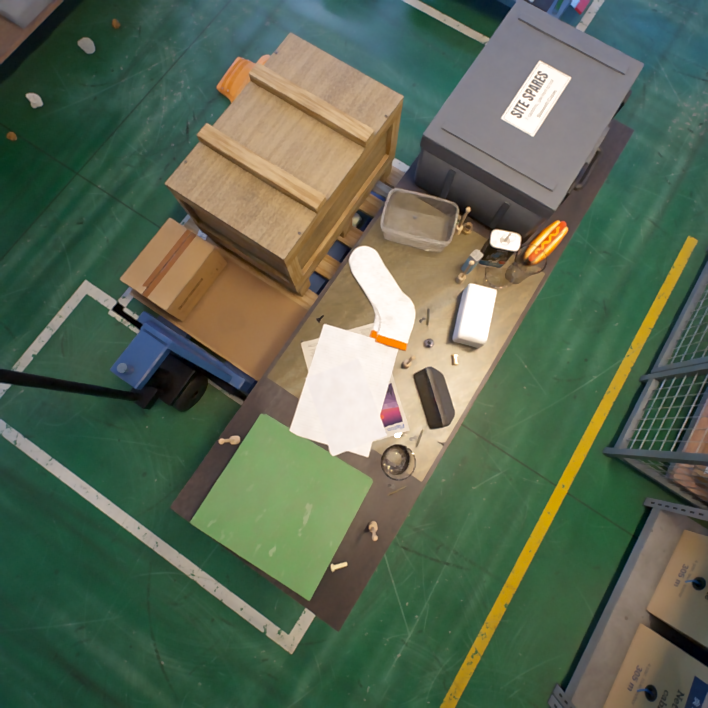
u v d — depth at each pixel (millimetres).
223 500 859
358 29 2100
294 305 1664
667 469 1681
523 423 1713
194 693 1509
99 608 1561
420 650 1543
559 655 1544
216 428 1698
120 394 1289
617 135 1115
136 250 1851
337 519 863
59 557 1596
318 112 1353
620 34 2108
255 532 845
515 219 965
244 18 2107
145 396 1423
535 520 1638
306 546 844
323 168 1346
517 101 920
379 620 1562
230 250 1704
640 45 2096
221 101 2009
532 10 970
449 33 2100
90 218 1880
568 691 1456
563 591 1587
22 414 1702
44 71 2034
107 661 1527
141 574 1586
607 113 916
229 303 1663
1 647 1533
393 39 2090
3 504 1632
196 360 1393
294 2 2130
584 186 1084
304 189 1297
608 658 1454
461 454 1686
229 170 1342
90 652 1532
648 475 1595
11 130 1966
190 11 2113
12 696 1502
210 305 1661
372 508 920
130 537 1612
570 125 909
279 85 1373
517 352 1773
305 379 975
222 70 2044
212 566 1594
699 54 2088
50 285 1814
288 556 836
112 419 1702
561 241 1052
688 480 1438
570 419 1718
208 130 1336
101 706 1498
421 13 2123
